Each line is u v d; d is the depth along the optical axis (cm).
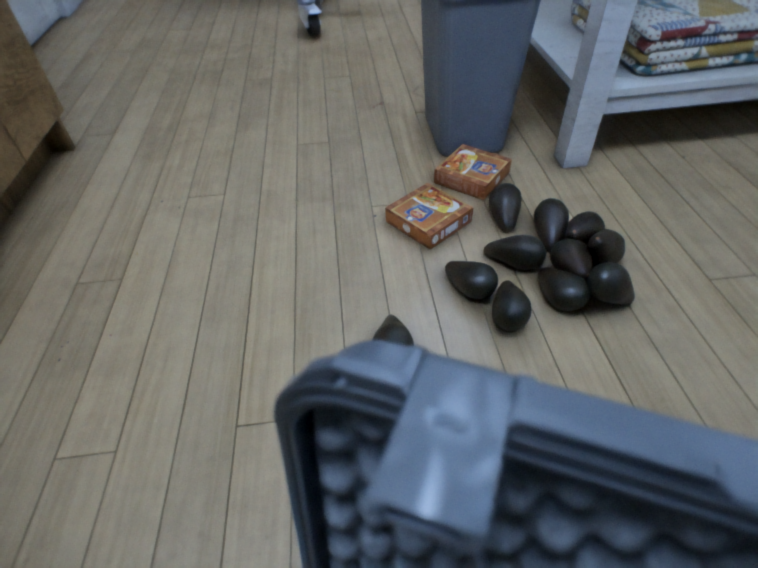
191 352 84.0
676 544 25.1
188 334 86.8
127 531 64.2
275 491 66.9
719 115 133.3
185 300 92.6
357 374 22.9
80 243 105.4
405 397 22.6
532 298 89.8
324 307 90.1
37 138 114.3
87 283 96.7
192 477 68.8
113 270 99.1
